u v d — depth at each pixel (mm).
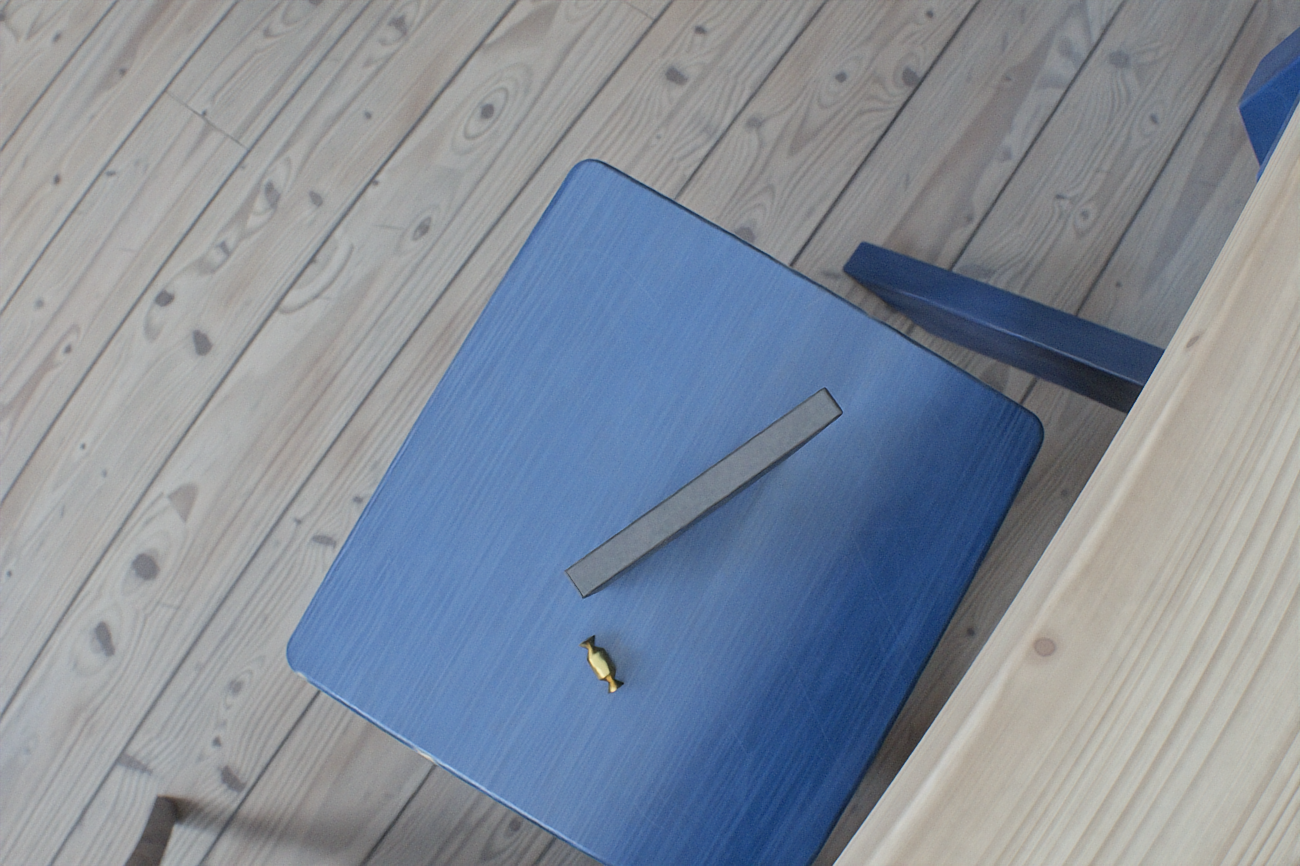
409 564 628
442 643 623
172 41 1143
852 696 620
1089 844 320
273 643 1066
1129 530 332
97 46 1143
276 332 1103
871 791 1050
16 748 1050
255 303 1106
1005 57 1141
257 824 1044
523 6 1146
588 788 614
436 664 622
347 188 1121
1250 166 1129
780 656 623
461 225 1116
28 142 1129
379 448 1089
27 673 1060
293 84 1135
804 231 1116
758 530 631
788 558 629
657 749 616
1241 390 337
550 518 632
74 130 1131
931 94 1135
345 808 1047
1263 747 324
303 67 1138
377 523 631
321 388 1096
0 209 1120
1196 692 326
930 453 637
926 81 1137
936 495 634
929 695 1061
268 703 1058
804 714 619
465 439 637
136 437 1090
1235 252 359
